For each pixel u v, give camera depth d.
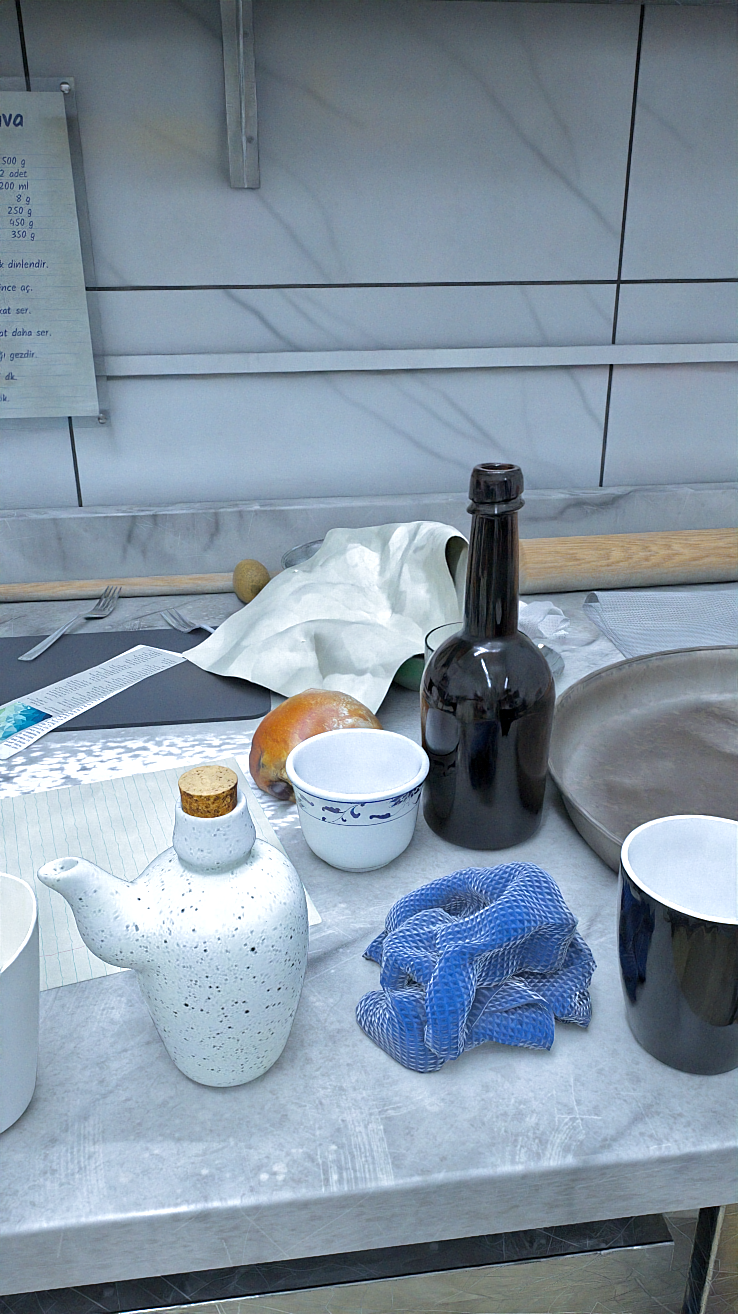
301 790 0.582
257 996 0.421
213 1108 0.446
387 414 1.099
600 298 1.079
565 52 0.981
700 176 1.043
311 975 0.526
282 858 0.446
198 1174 0.415
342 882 0.601
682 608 0.997
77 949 0.546
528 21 0.966
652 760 0.736
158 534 1.076
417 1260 0.436
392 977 0.475
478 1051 0.476
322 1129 0.435
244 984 0.415
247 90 0.955
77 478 1.085
